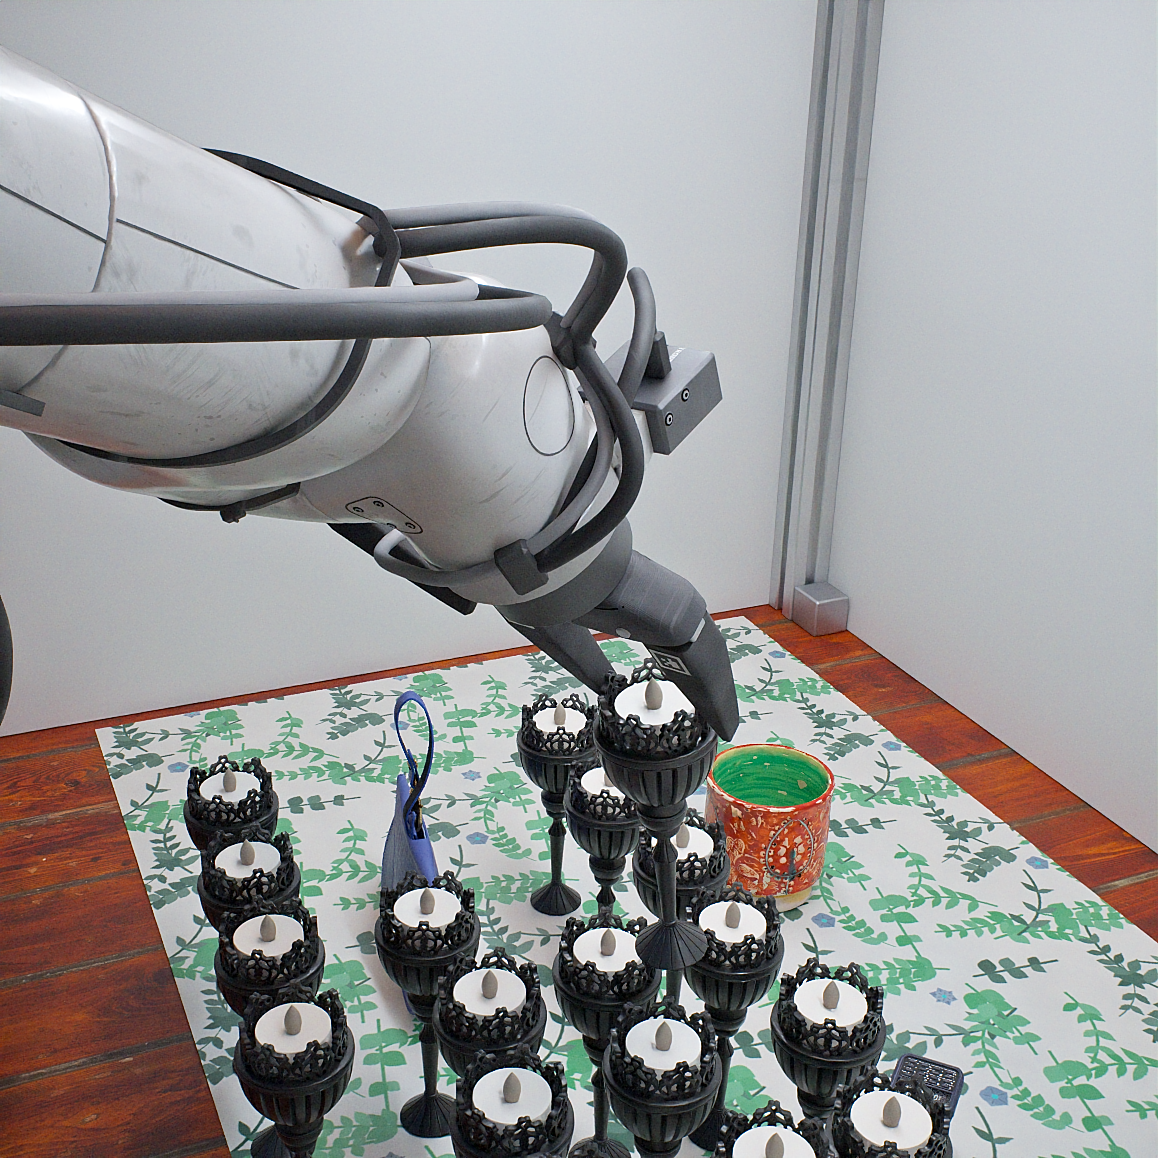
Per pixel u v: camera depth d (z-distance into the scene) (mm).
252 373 367
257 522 1229
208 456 383
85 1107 840
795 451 1403
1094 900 1040
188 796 879
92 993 928
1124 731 1108
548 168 1216
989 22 1129
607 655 1365
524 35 1167
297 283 372
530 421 479
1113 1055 897
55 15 1030
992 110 1140
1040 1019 925
